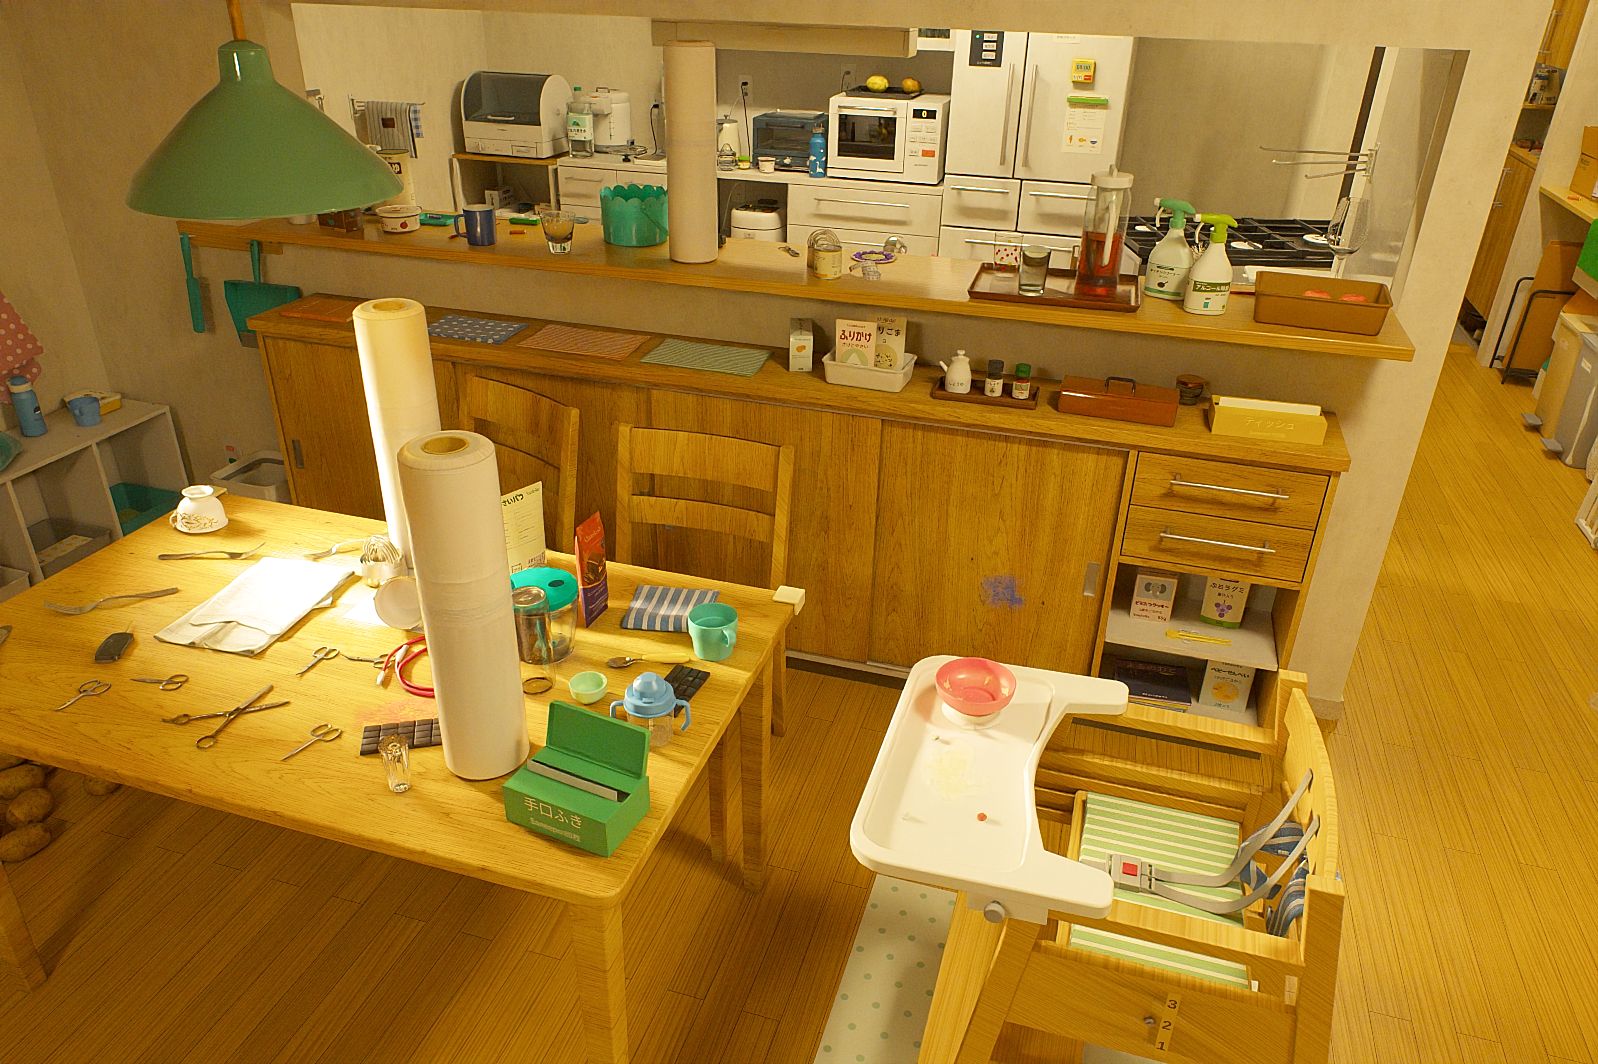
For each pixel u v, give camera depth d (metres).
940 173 4.732
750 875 2.323
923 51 4.862
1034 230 4.397
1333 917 1.283
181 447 3.748
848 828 2.523
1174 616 2.812
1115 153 4.185
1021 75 4.163
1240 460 2.424
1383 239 2.695
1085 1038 1.498
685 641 1.924
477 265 3.095
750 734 2.144
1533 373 5.247
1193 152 4.737
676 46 2.496
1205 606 2.772
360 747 1.652
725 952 2.203
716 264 2.729
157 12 3.043
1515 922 2.315
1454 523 3.974
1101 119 4.147
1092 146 4.197
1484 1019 2.099
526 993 2.107
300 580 2.059
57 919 2.242
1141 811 1.763
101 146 3.298
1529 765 2.773
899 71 4.928
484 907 2.293
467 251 2.799
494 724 1.550
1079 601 2.717
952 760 1.631
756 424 2.747
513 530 2.045
